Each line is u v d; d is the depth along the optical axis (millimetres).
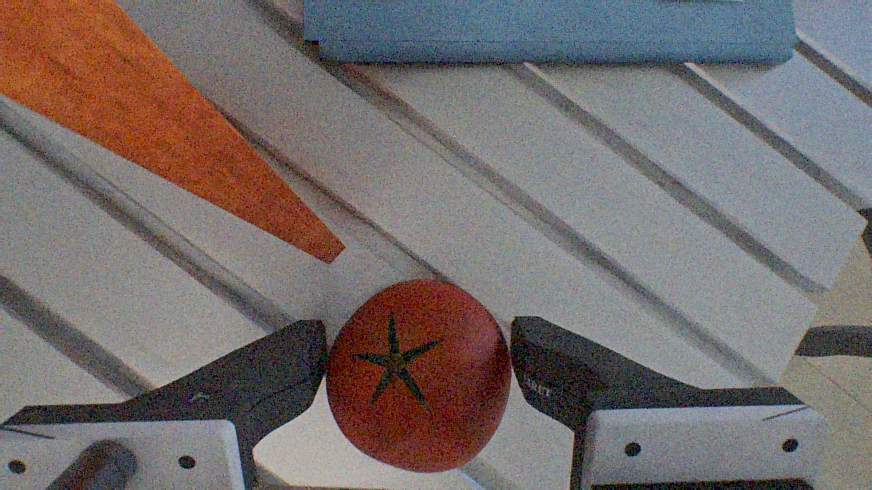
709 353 212
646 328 198
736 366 212
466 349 134
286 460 176
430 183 196
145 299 178
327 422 180
